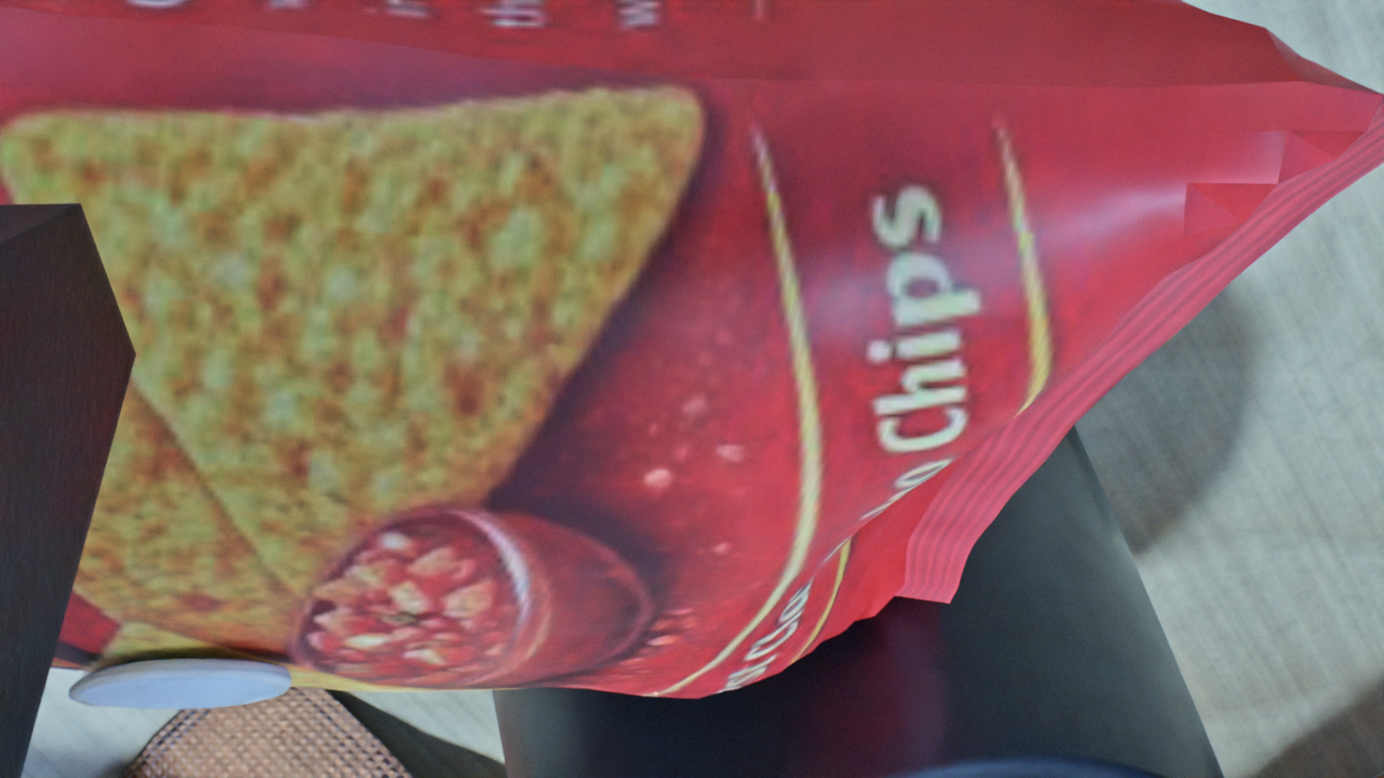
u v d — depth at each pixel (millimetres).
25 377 118
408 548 200
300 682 230
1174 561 421
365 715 405
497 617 211
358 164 184
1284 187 194
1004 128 184
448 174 185
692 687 255
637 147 186
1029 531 315
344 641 214
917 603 300
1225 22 186
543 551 202
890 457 196
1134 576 328
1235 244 205
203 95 183
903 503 254
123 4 185
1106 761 289
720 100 187
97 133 183
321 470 194
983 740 286
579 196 186
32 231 119
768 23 189
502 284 187
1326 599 433
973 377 189
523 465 194
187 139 183
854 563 261
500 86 186
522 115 186
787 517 201
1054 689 294
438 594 206
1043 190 183
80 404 125
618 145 186
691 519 201
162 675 215
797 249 185
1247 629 434
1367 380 405
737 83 187
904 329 186
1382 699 451
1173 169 181
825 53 187
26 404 118
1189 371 396
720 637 228
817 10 189
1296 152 180
